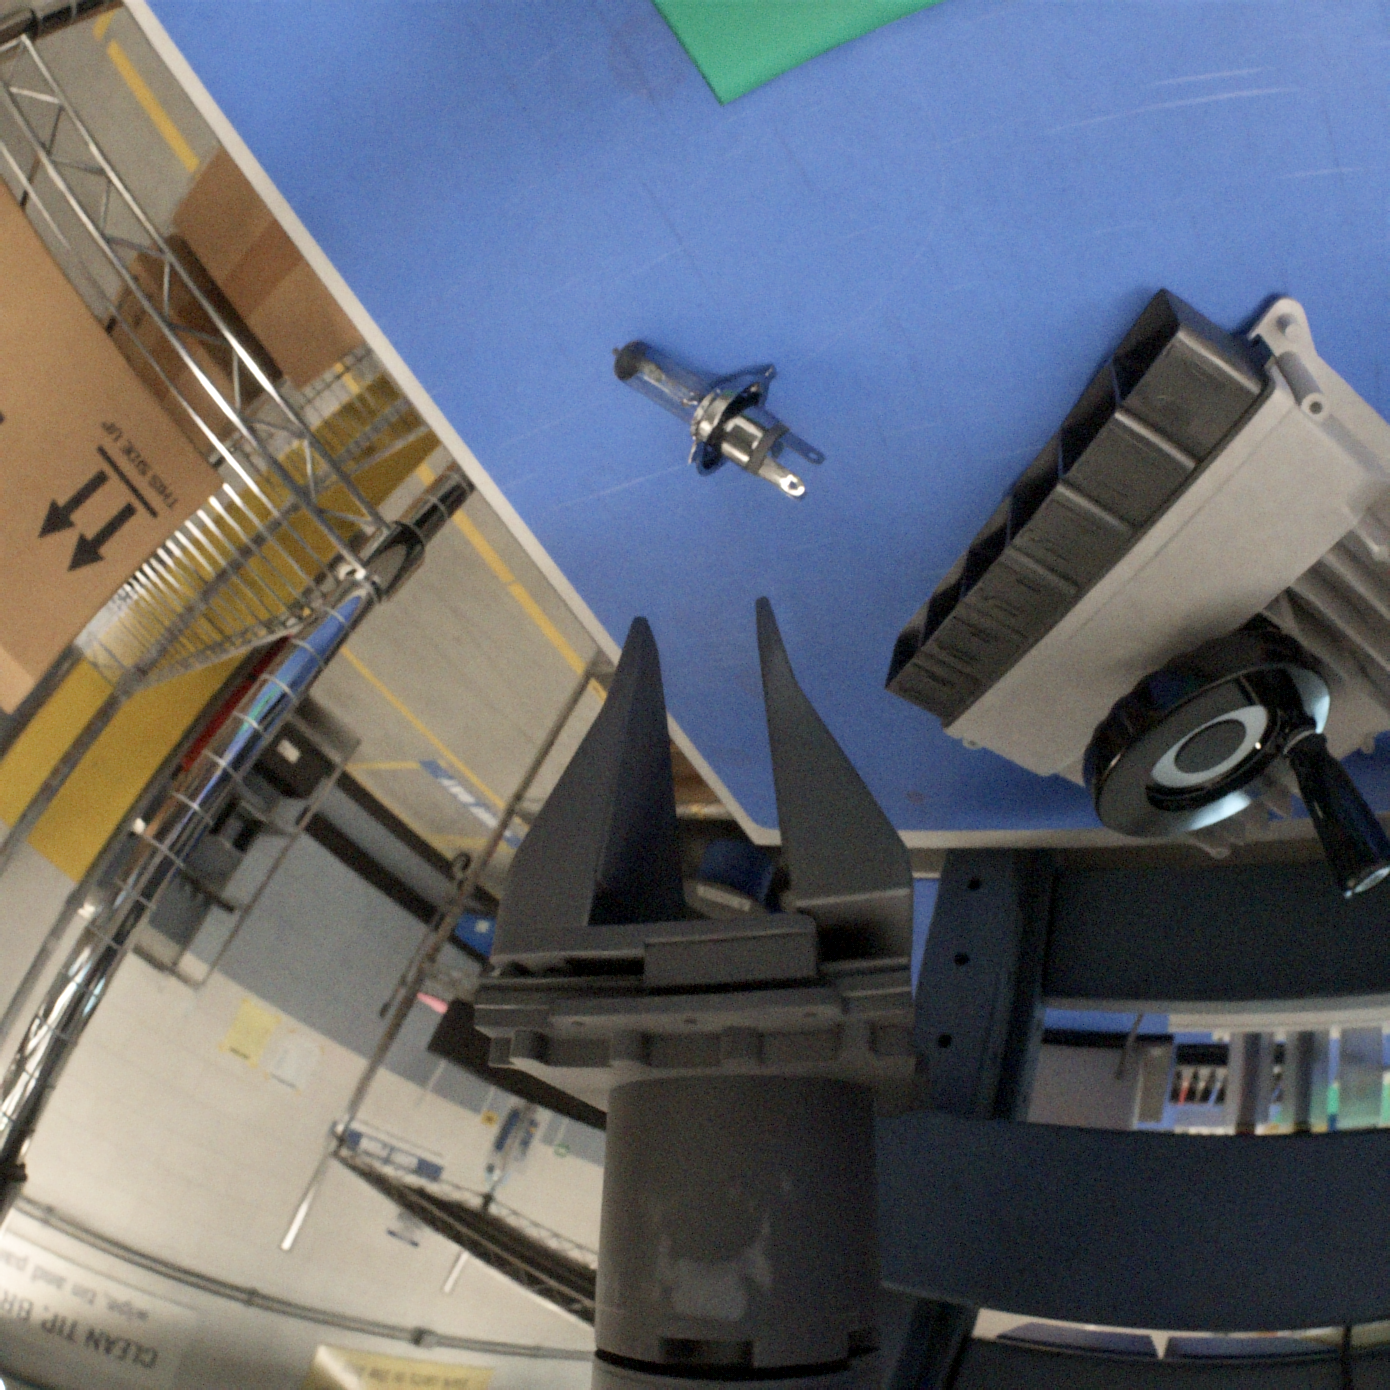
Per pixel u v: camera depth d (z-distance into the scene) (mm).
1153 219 164
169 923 2741
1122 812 246
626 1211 116
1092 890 447
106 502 303
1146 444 182
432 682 2500
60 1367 1547
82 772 873
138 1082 2460
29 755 804
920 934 658
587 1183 4626
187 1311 2256
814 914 124
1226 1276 200
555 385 291
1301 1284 175
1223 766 242
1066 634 242
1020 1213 273
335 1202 3125
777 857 1279
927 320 219
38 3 729
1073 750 287
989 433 242
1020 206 179
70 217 1316
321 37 186
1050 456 230
